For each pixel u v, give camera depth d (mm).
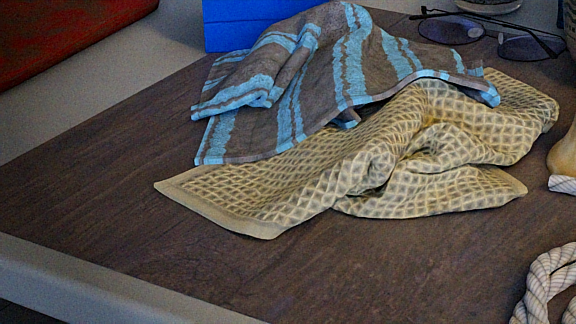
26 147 807
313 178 703
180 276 657
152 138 817
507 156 765
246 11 951
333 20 894
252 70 845
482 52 960
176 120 844
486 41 982
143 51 968
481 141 739
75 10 1018
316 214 720
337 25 896
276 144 776
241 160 773
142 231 702
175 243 690
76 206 730
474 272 659
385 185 712
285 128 790
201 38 994
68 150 801
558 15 1008
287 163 754
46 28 982
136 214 721
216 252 680
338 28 896
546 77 912
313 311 626
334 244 688
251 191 740
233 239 693
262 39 883
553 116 829
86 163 783
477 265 666
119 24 1006
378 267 665
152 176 766
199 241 691
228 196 735
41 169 776
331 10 891
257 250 682
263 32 899
